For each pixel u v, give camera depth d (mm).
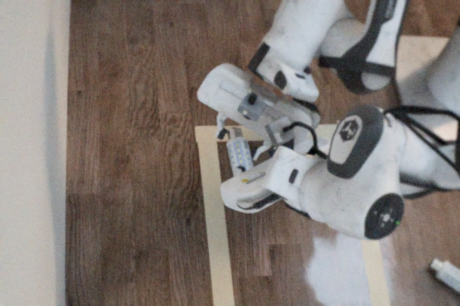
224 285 1311
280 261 1336
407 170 972
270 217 1379
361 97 1522
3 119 706
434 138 993
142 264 1329
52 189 1157
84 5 1634
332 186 975
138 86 1521
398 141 948
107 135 1461
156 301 1295
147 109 1493
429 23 1642
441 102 1500
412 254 1345
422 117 1480
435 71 1495
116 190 1401
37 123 984
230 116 1228
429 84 1517
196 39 1588
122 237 1354
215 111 1494
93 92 1512
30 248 873
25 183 851
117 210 1381
